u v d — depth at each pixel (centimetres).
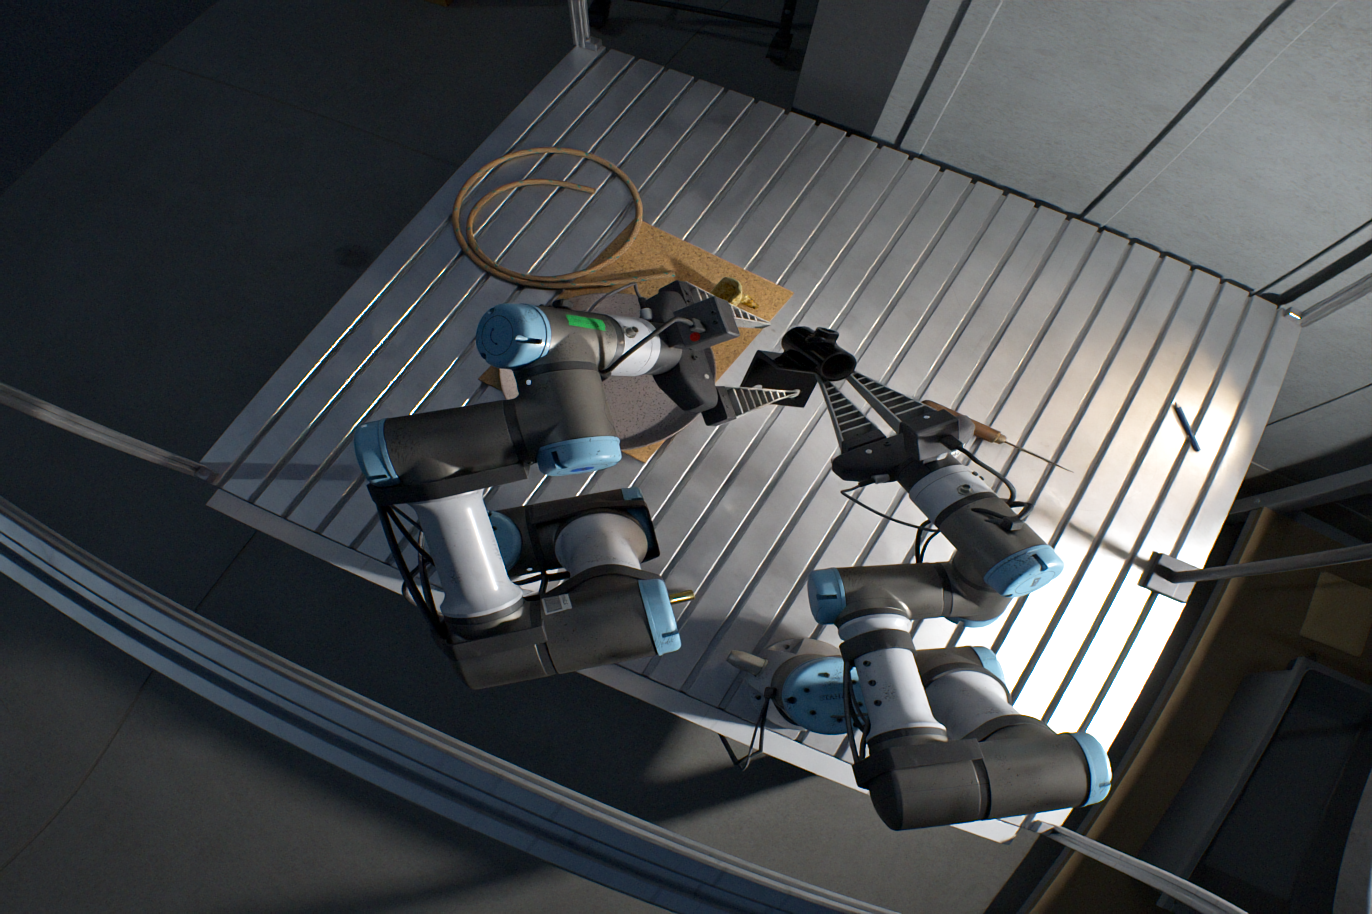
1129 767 162.2
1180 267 127.4
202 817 169.1
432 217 124.8
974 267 125.8
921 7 106.1
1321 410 153.4
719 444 116.1
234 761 173.7
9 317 202.1
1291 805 159.3
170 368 199.7
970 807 64.8
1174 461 118.0
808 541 112.6
